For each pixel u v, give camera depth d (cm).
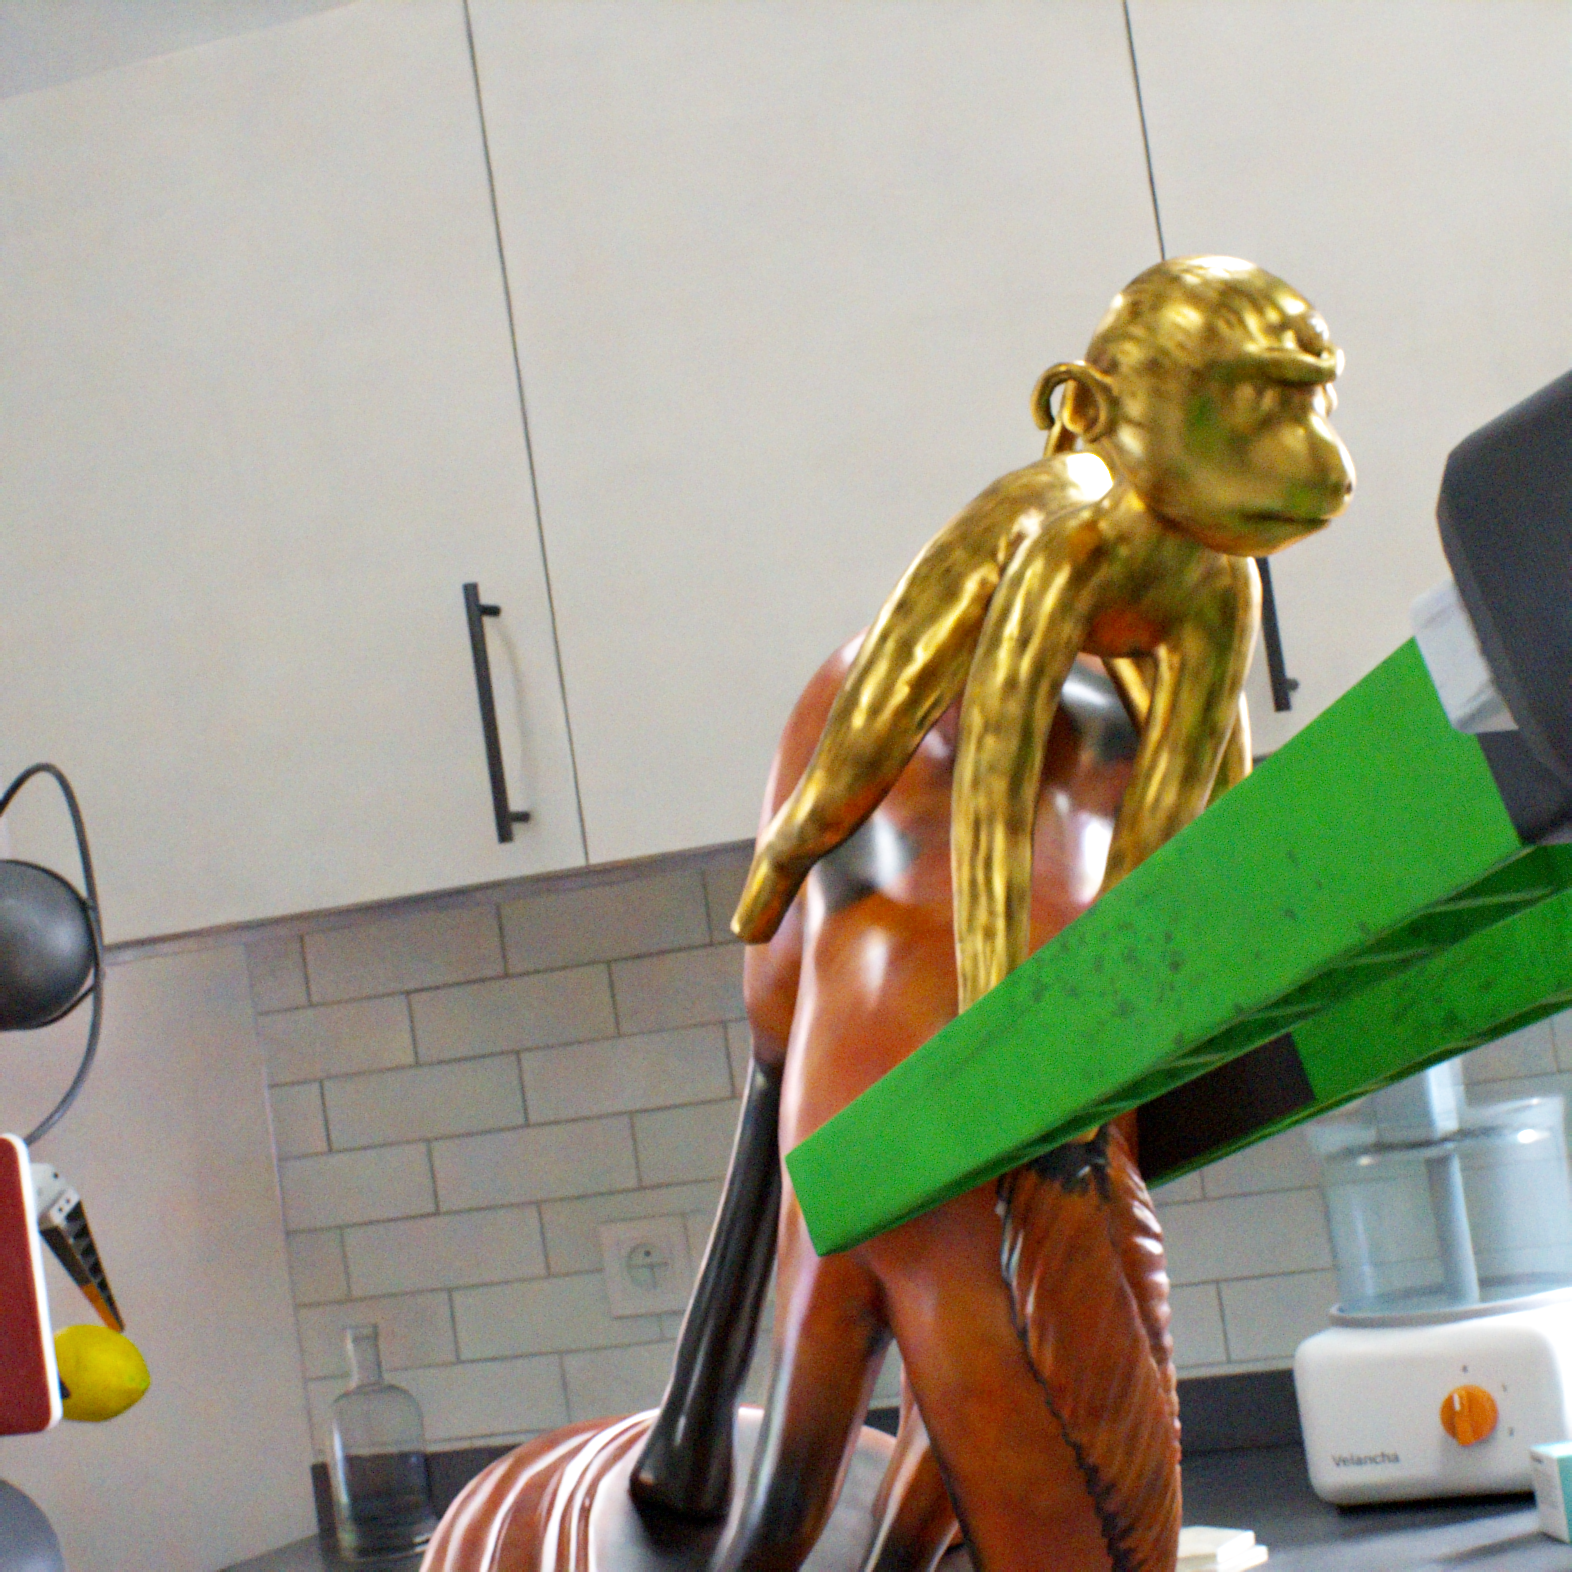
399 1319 322.4
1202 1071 32.0
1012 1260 35.2
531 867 278.8
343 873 285.2
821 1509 38.2
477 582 276.6
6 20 339.2
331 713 285.6
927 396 266.4
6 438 297.4
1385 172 253.4
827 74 269.5
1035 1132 32.4
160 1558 332.5
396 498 283.4
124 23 334.3
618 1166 314.2
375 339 284.2
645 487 275.2
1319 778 28.5
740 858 277.6
